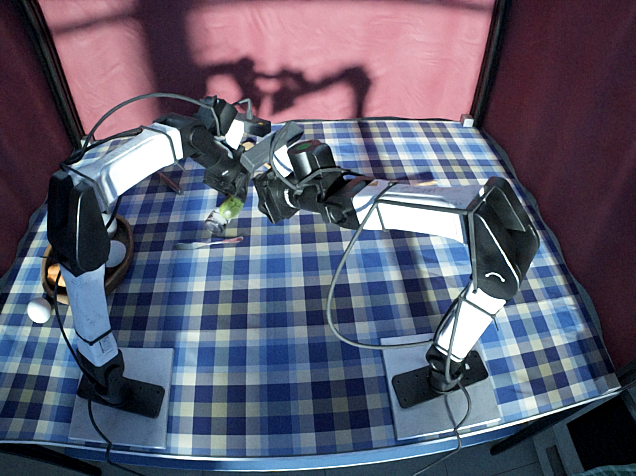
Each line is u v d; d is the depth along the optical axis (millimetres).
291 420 680
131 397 672
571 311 826
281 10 1075
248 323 825
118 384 614
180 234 1003
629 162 665
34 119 1035
